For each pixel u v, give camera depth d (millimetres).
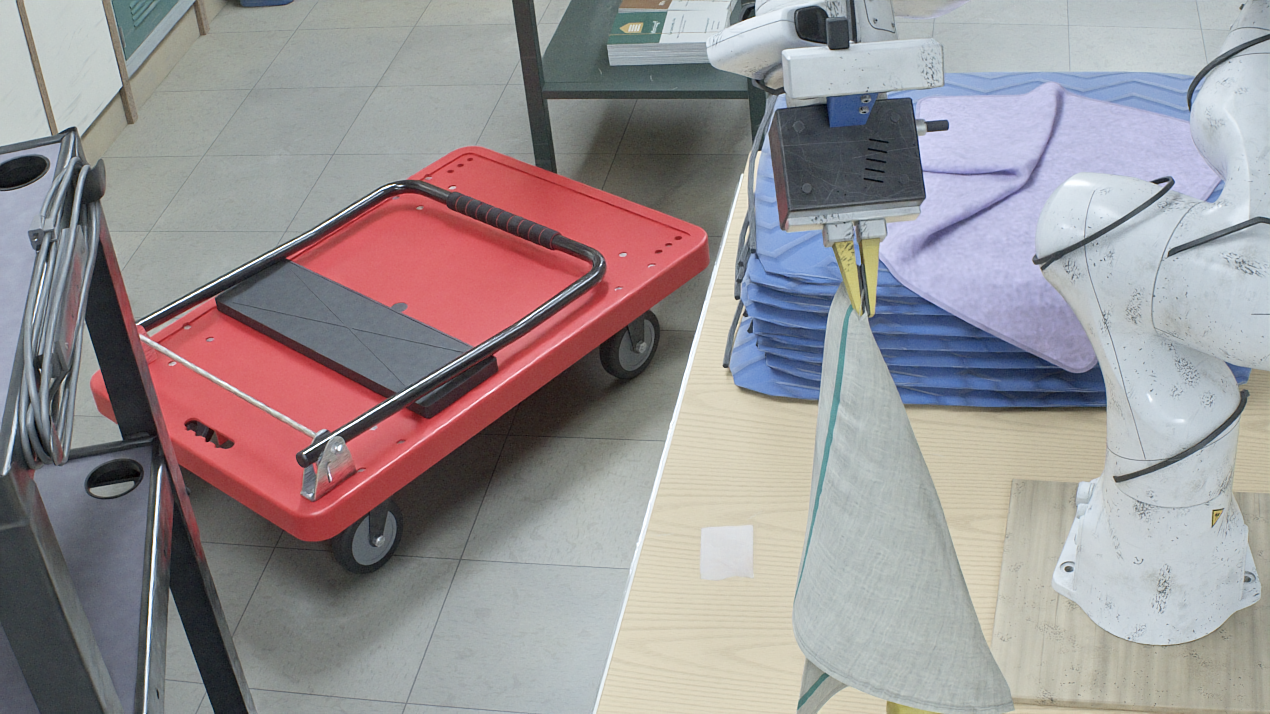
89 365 3371
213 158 3978
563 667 2627
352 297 3045
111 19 4023
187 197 3849
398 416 2806
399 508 2825
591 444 3037
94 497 1947
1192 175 1846
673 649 1616
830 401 1208
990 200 1831
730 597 1663
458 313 3017
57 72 3805
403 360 2884
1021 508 1704
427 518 2924
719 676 1583
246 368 2950
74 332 1570
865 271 1156
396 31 4402
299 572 2846
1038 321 1762
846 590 1239
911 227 1823
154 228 3758
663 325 3292
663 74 3417
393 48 4326
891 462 1200
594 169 3762
